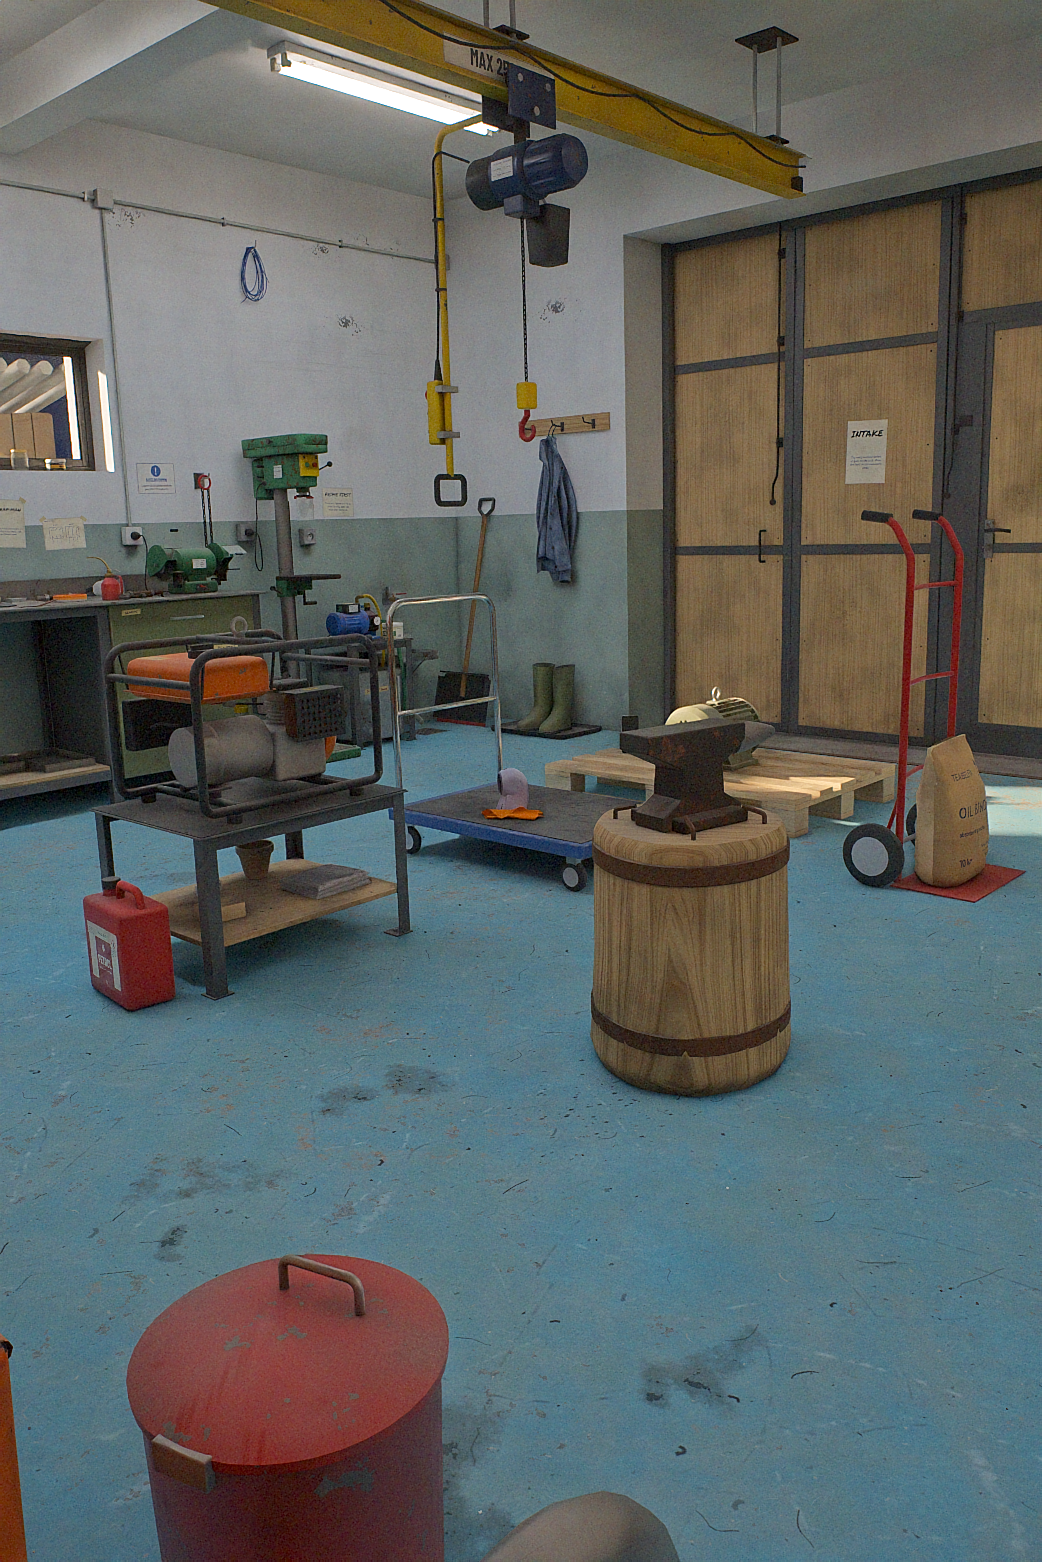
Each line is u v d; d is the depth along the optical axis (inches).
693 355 256.34
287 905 130.42
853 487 236.99
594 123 158.55
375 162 244.54
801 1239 76.45
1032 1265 72.95
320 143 231.41
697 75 201.66
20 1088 100.84
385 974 124.68
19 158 205.34
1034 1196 80.37
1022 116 190.89
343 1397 40.95
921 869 148.11
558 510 261.80
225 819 122.61
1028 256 208.10
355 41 129.48
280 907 129.79
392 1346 43.44
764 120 220.46
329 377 258.34
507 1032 109.43
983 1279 71.78
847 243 229.53
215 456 240.20
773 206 226.24
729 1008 94.73
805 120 215.20
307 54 185.17
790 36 185.13
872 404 231.55
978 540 222.11
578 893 150.28
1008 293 211.37
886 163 206.76
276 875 142.05
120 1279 74.31
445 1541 54.20
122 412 224.63
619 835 95.99
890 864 146.52
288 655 141.48
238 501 245.30
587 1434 60.46
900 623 235.09
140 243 223.32
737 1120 92.02
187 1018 114.68
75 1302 72.14
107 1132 92.94
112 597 204.05
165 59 165.74
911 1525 54.23
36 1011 117.38
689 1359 65.72
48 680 217.92
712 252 249.22
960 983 117.60
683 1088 95.52
